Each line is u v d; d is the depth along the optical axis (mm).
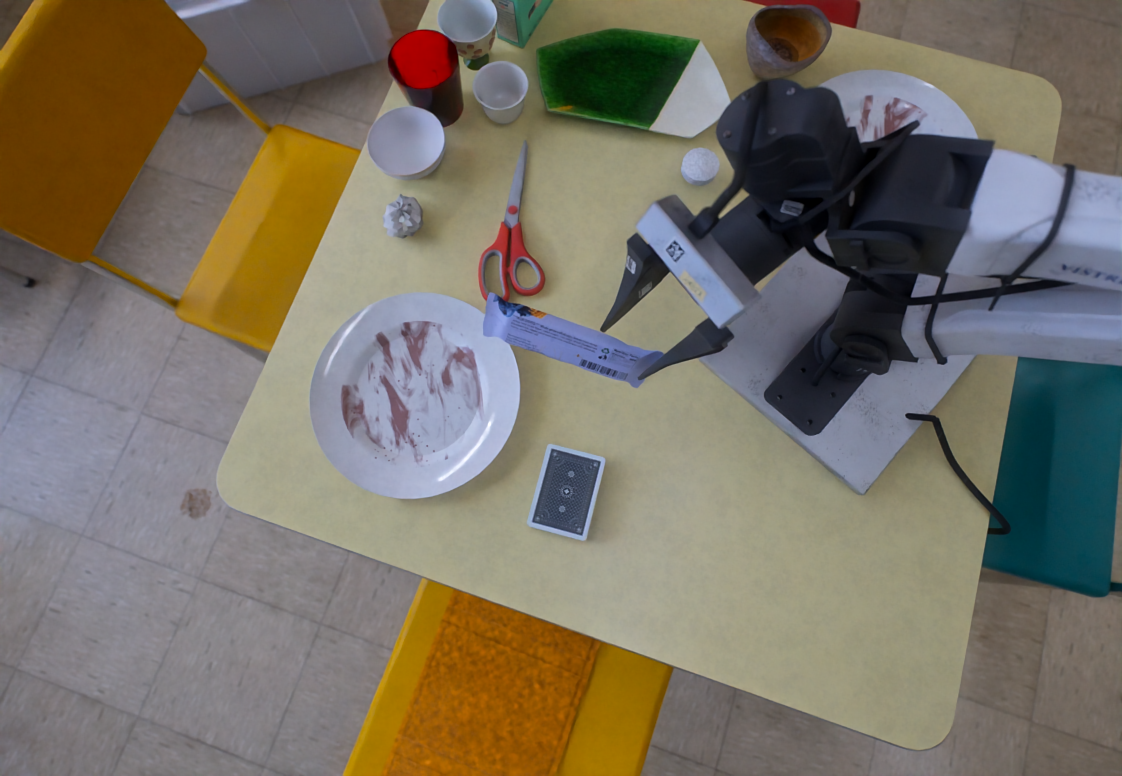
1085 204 332
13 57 662
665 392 655
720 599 607
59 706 1278
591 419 649
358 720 1262
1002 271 376
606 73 731
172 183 1548
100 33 730
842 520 622
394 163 705
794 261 673
